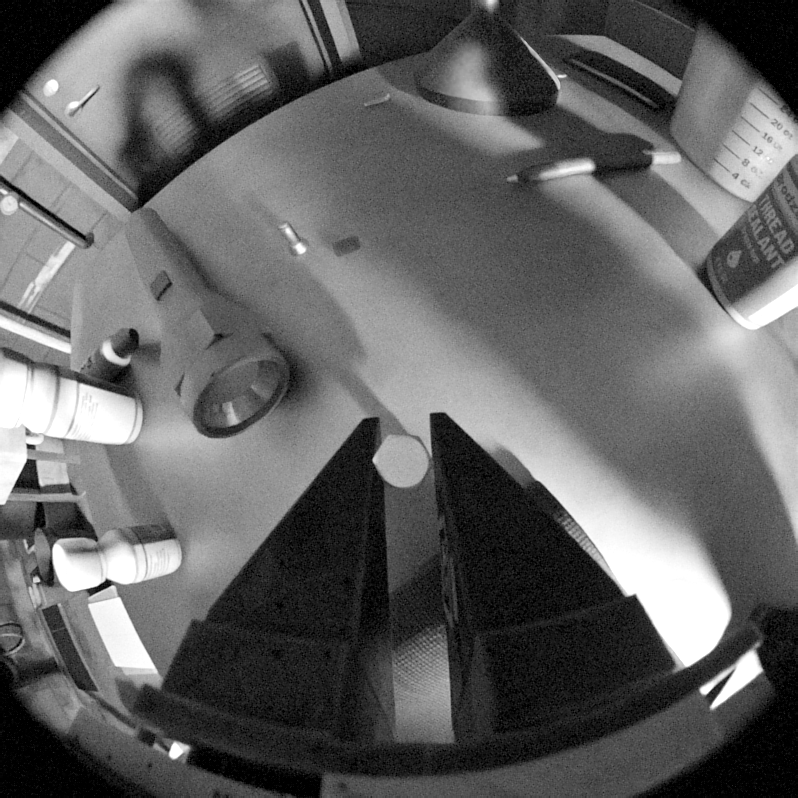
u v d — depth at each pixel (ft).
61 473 4.078
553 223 0.438
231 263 0.524
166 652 0.398
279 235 0.517
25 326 2.215
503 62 0.410
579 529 0.315
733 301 0.327
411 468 0.256
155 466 0.471
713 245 0.381
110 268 0.628
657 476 0.344
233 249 0.532
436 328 0.434
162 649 0.401
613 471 0.358
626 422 0.366
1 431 2.003
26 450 2.371
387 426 0.418
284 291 0.487
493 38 0.375
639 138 0.451
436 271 0.451
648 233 0.408
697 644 0.263
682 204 0.406
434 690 0.296
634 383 0.374
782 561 0.246
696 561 0.302
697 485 0.326
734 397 0.334
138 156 2.428
